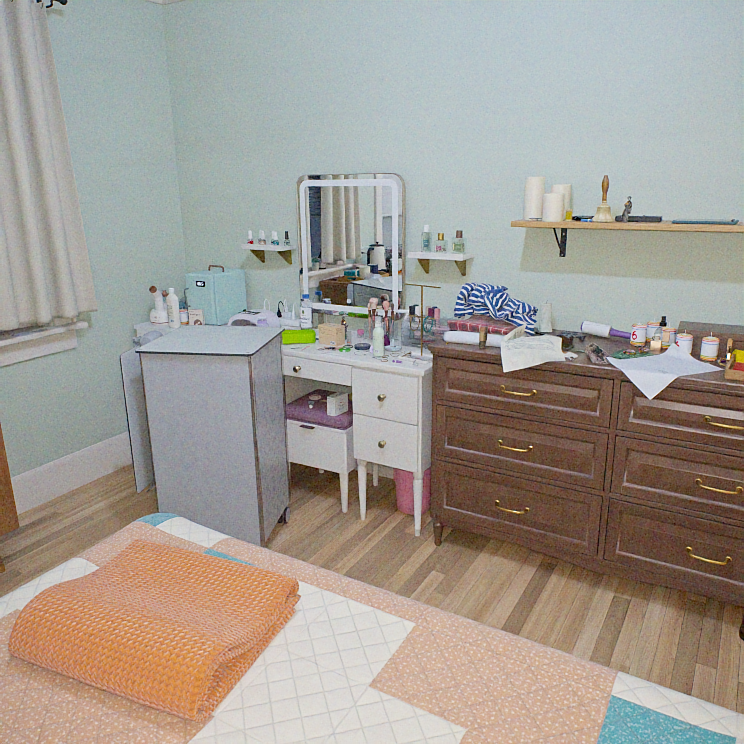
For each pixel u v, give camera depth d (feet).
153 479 8.909
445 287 9.503
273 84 10.163
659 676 6.473
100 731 3.552
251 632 3.973
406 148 9.281
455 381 8.008
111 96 10.316
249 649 3.998
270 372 8.419
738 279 7.554
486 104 8.548
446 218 9.230
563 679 3.836
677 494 6.972
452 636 4.213
